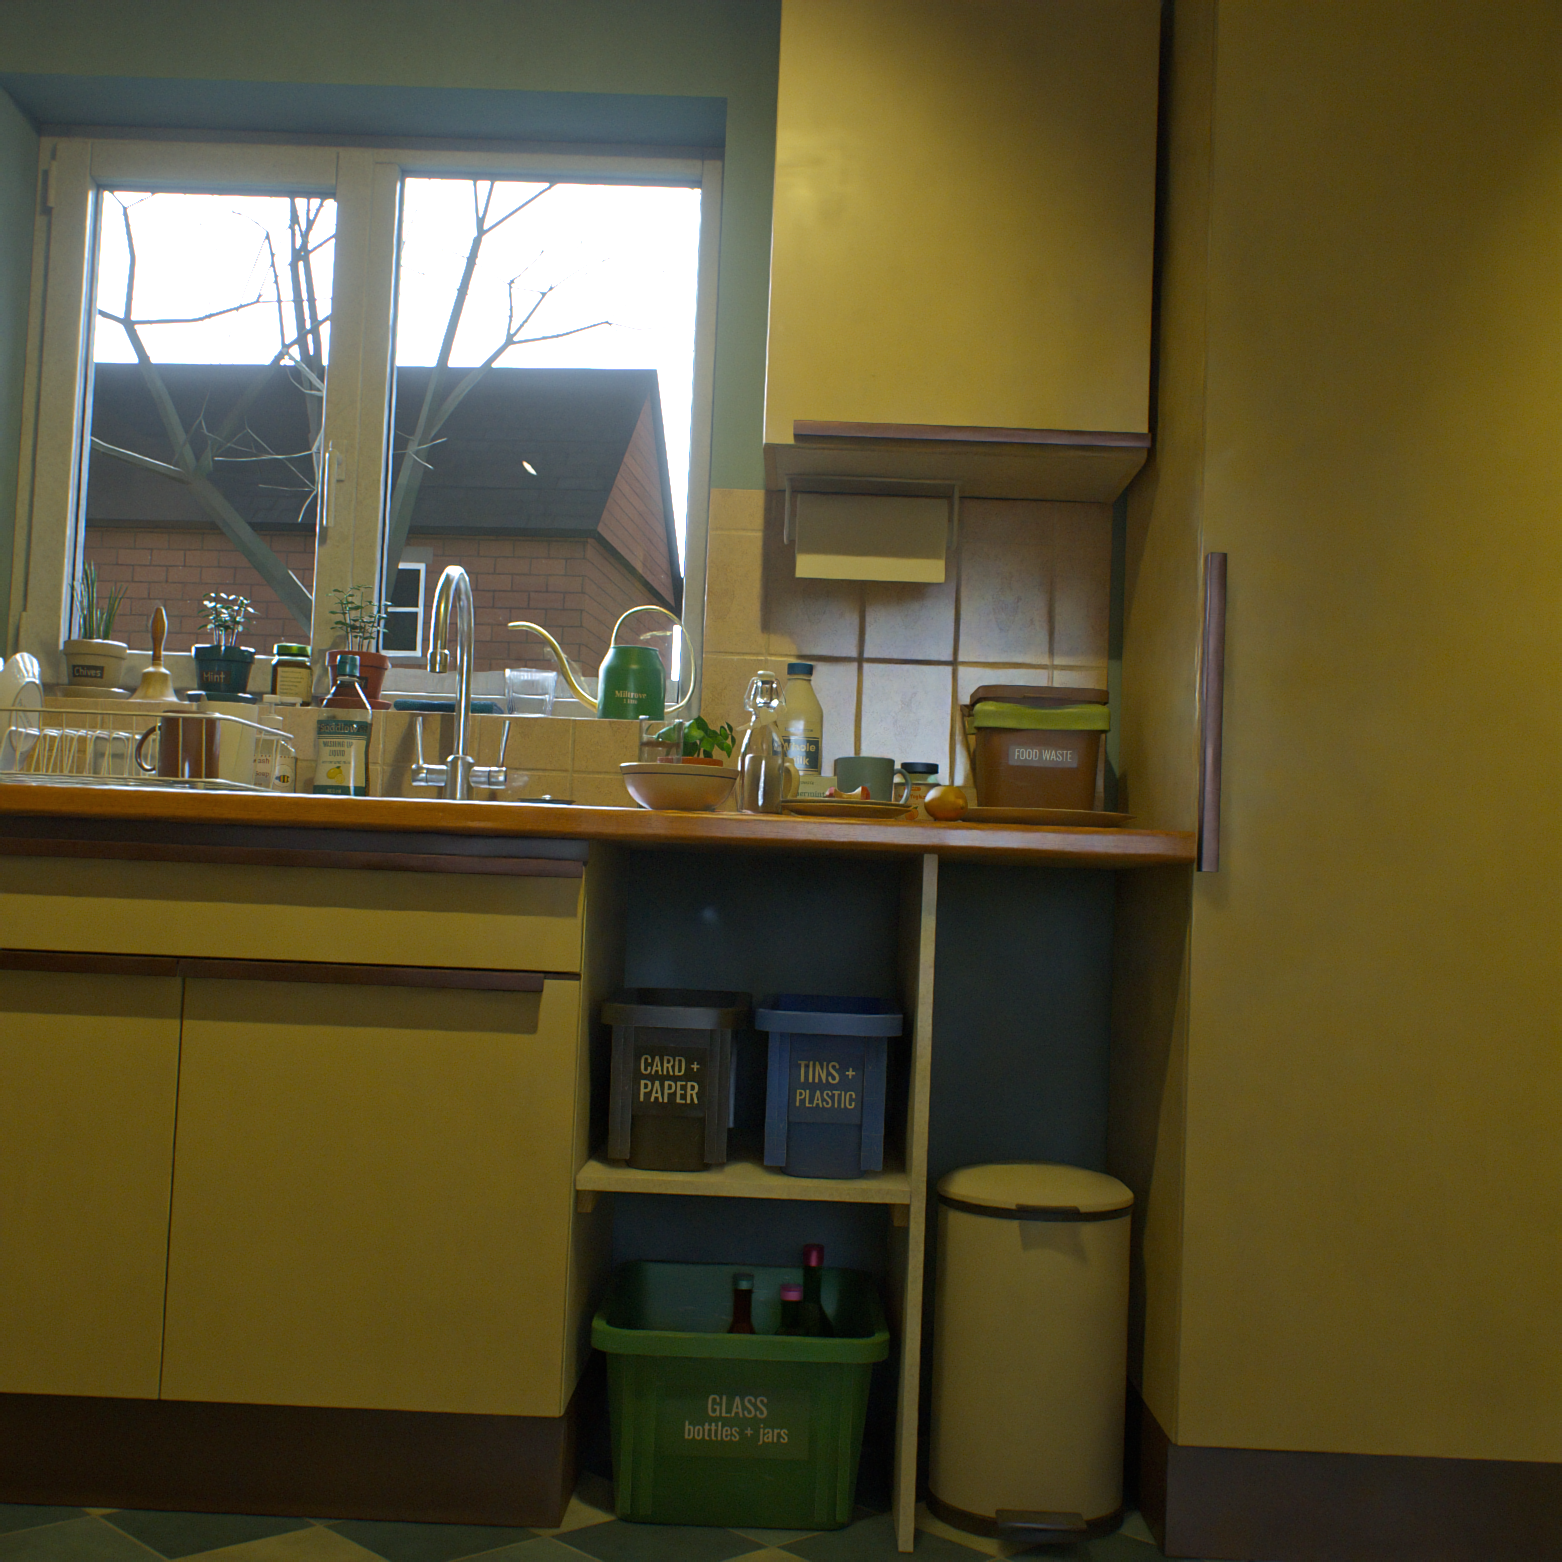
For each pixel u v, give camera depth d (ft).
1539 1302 7.551
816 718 9.326
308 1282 7.617
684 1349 7.724
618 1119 7.905
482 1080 7.656
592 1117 8.321
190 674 10.328
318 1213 7.633
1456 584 7.725
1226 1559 7.685
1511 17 7.862
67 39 9.946
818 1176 7.896
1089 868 9.549
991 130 8.816
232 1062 7.673
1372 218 7.819
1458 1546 7.659
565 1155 7.634
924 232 8.791
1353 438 7.766
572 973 7.742
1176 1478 7.689
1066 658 9.661
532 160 10.547
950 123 8.820
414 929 7.696
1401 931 7.645
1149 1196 8.301
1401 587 7.727
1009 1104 9.557
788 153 8.822
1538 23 7.859
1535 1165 7.583
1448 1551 7.659
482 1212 7.625
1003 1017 9.583
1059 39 8.837
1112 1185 8.096
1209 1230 7.584
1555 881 7.649
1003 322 8.762
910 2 8.857
